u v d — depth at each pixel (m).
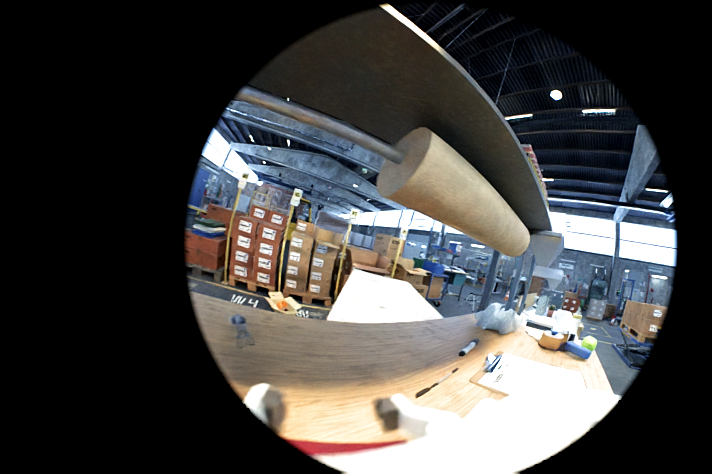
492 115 0.233
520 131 6.876
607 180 5.594
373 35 0.087
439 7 1.553
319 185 23.282
